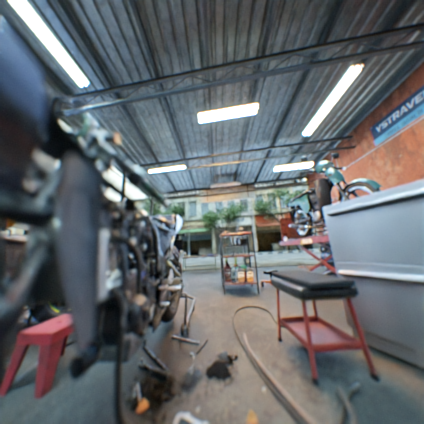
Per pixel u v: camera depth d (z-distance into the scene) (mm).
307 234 2807
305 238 2432
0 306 223
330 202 2147
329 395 620
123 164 476
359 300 897
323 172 2229
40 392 693
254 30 1883
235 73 2332
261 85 2515
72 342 1110
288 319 1018
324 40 1927
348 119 3225
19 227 1784
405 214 744
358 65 2048
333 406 577
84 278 334
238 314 1452
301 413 526
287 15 1779
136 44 1948
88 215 337
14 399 689
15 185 192
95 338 552
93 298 363
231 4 1681
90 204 338
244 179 5421
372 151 3088
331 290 751
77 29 1763
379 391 624
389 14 1813
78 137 394
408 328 724
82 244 326
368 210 873
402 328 741
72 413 611
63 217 268
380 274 792
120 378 438
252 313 1455
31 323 461
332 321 1213
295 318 1019
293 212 3268
